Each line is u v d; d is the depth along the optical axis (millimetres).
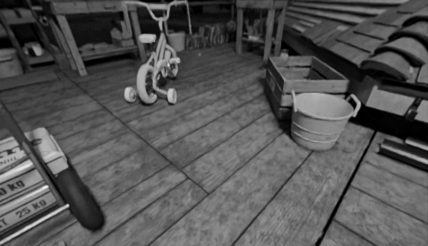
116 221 793
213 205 849
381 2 1555
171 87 1973
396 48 1007
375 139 1239
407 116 986
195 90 1907
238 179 973
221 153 1136
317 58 1838
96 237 741
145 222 790
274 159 1092
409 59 1024
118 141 1236
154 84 1592
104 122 1427
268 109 1577
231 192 908
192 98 1757
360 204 853
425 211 823
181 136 1276
